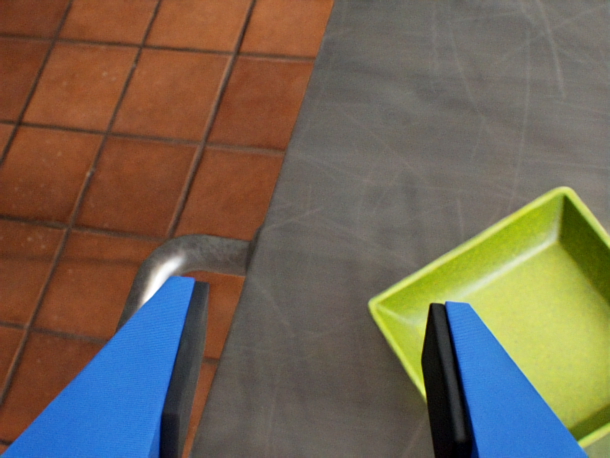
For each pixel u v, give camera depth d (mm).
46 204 1651
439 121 465
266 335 440
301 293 445
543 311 409
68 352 1524
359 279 441
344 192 461
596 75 456
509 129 455
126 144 1664
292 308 442
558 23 472
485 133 457
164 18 1761
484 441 116
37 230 1633
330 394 422
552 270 416
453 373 130
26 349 1543
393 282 436
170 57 1721
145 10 1780
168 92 1690
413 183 455
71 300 1562
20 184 1681
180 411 118
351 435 412
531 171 443
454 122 463
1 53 1818
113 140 1674
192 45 1721
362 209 455
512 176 444
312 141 477
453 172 452
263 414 425
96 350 1514
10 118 1748
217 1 1749
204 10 1747
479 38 479
